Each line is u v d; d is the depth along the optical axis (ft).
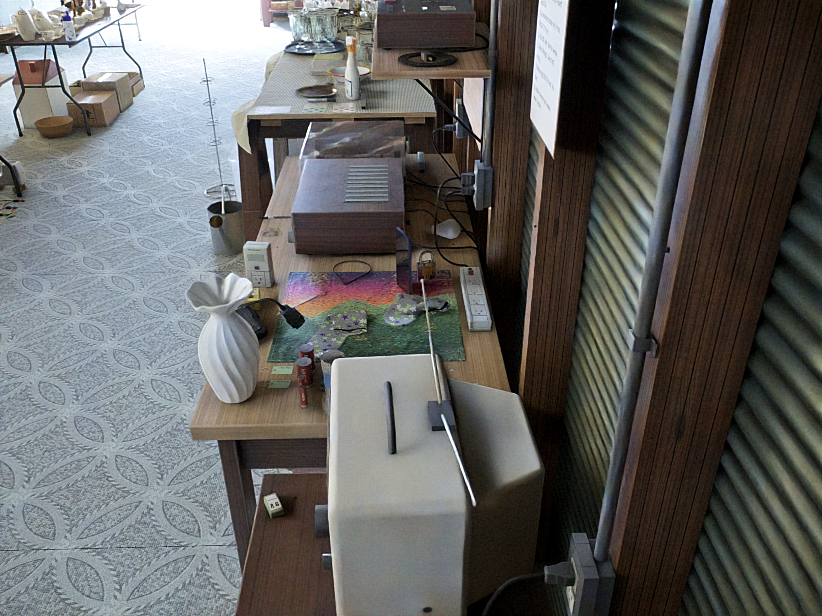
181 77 24.680
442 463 3.337
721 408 2.477
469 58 5.926
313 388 5.076
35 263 12.939
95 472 8.401
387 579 3.307
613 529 2.905
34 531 7.653
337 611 3.433
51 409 9.399
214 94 22.743
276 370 5.260
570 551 3.059
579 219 4.300
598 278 4.150
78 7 20.842
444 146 12.317
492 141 6.227
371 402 3.725
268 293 6.229
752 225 2.133
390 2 6.501
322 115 10.398
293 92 11.407
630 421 2.558
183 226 14.245
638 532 2.770
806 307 2.043
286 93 11.348
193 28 32.488
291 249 6.954
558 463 5.274
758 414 2.320
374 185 7.095
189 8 37.328
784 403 2.172
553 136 3.785
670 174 2.099
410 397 3.758
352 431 3.533
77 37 18.185
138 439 8.885
